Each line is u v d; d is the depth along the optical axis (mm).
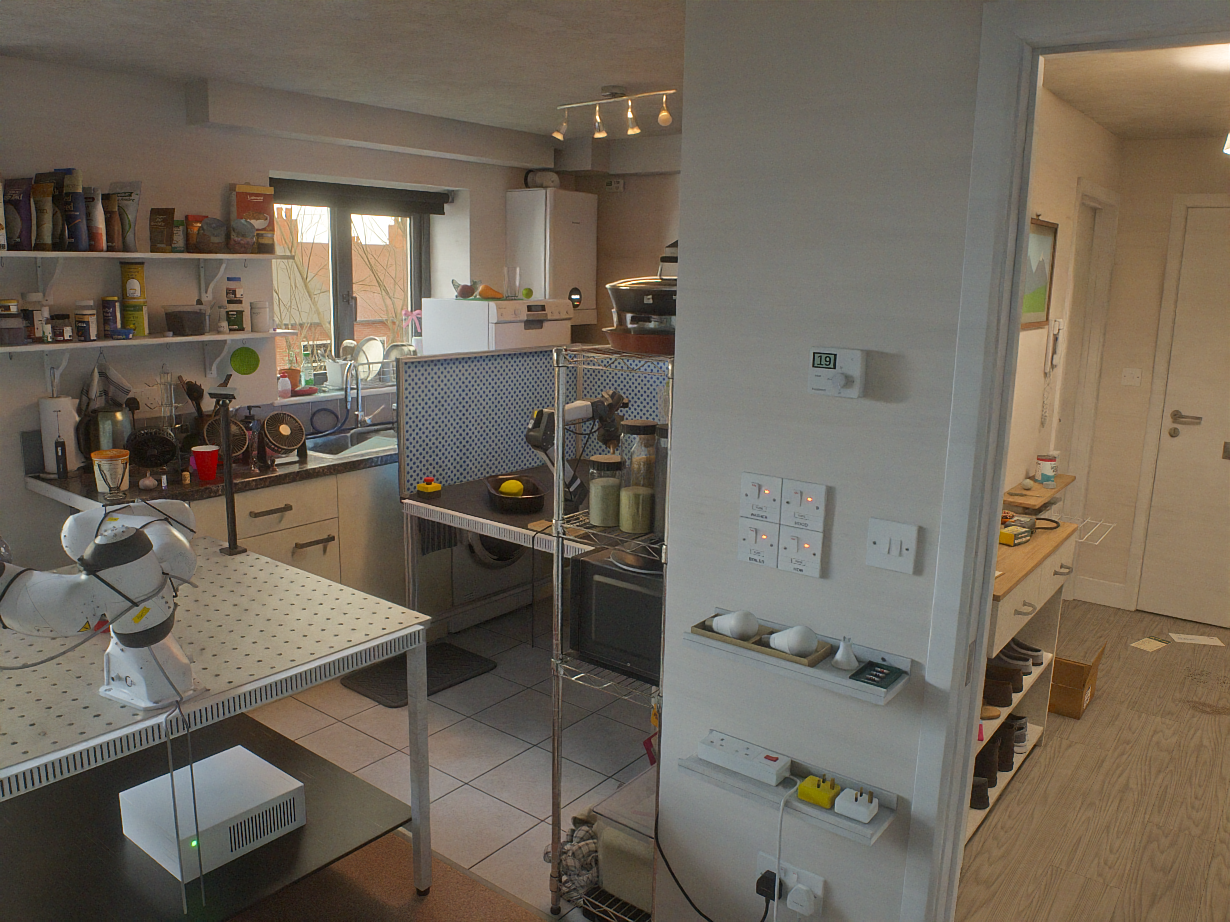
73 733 1760
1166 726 3564
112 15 2585
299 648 2199
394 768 3189
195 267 3740
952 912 1767
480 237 4941
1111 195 4426
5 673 2005
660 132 4785
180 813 2286
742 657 1763
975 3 1464
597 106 3667
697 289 1855
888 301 1623
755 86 1716
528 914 2475
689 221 1843
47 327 3163
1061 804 3028
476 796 3032
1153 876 2652
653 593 2169
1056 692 3655
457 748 3334
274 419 3588
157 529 1755
